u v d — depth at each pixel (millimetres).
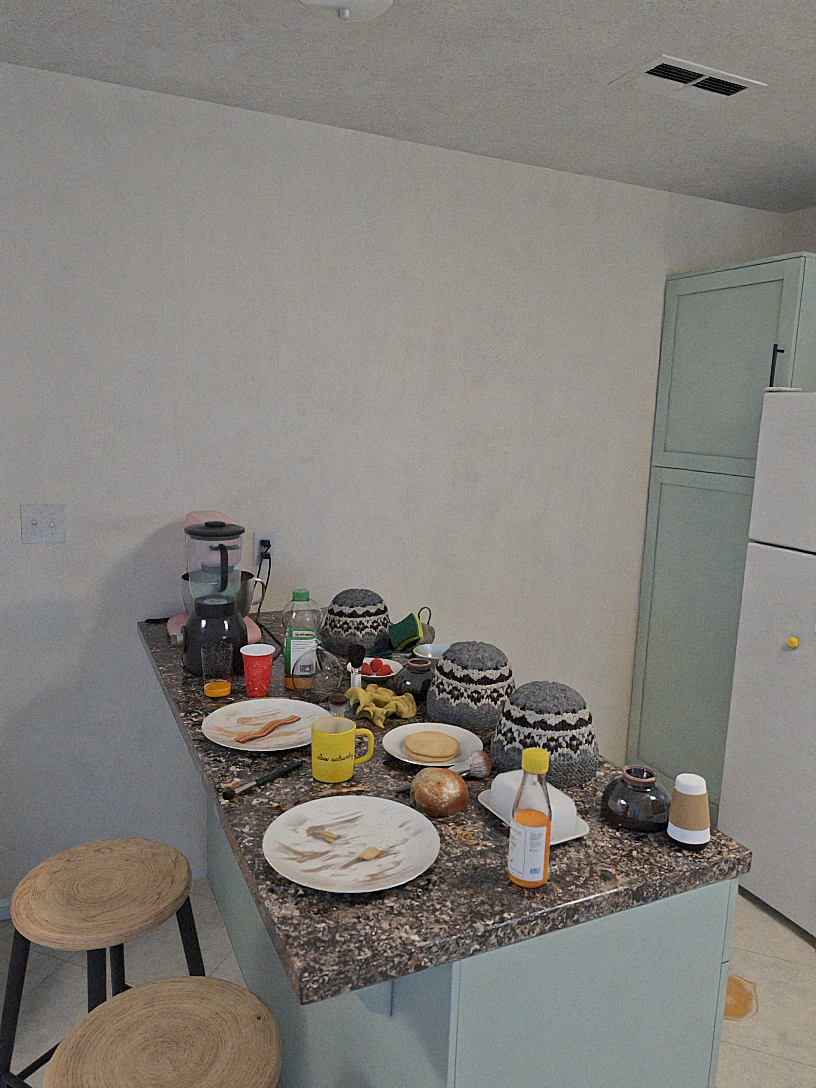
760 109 2191
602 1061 1184
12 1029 1551
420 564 2824
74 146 2157
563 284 2887
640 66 1945
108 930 1419
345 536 2684
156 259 2291
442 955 1021
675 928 1205
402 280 2621
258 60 1993
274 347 2477
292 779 1438
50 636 2336
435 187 2617
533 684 1520
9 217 2120
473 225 2698
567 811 1262
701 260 3140
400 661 2130
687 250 3102
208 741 1586
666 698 3167
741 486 2781
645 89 2068
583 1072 1170
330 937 1014
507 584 2998
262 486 2533
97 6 1747
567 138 2476
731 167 2703
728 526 2850
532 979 1096
